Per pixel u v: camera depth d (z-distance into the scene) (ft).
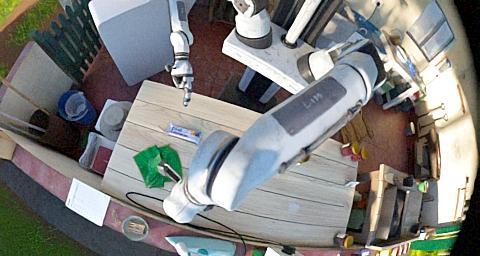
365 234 2.067
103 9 3.431
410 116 5.373
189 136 2.787
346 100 0.591
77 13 4.441
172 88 3.099
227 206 0.608
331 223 2.302
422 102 4.426
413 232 1.352
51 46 3.982
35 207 4.674
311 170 2.630
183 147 2.792
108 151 3.928
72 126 5.180
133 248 4.447
